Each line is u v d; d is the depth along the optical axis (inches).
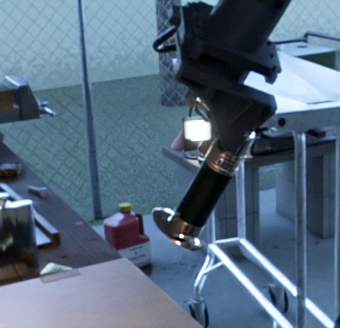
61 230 53.20
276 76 28.89
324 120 75.82
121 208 128.07
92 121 148.35
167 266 131.15
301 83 87.58
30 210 45.82
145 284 38.96
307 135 128.51
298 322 84.29
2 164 65.97
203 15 29.23
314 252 133.21
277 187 149.43
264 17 27.70
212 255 111.28
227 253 130.85
